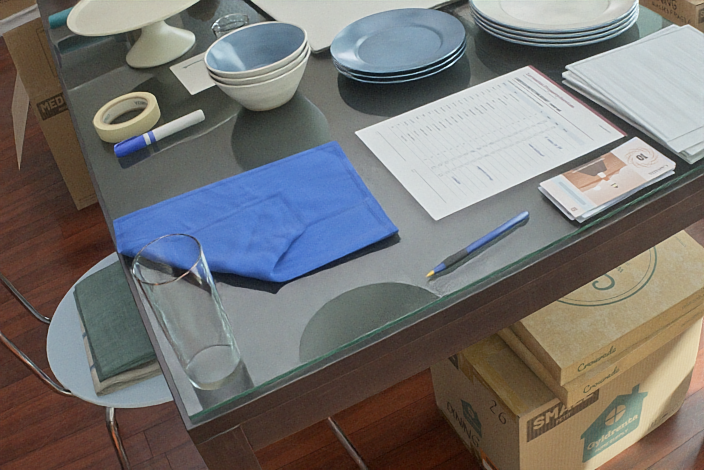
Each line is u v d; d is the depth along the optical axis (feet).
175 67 4.310
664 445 4.861
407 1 4.349
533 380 4.200
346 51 3.874
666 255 4.272
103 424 5.847
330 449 5.368
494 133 3.330
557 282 2.916
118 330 4.248
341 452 5.334
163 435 5.685
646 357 4.328
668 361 4.500
